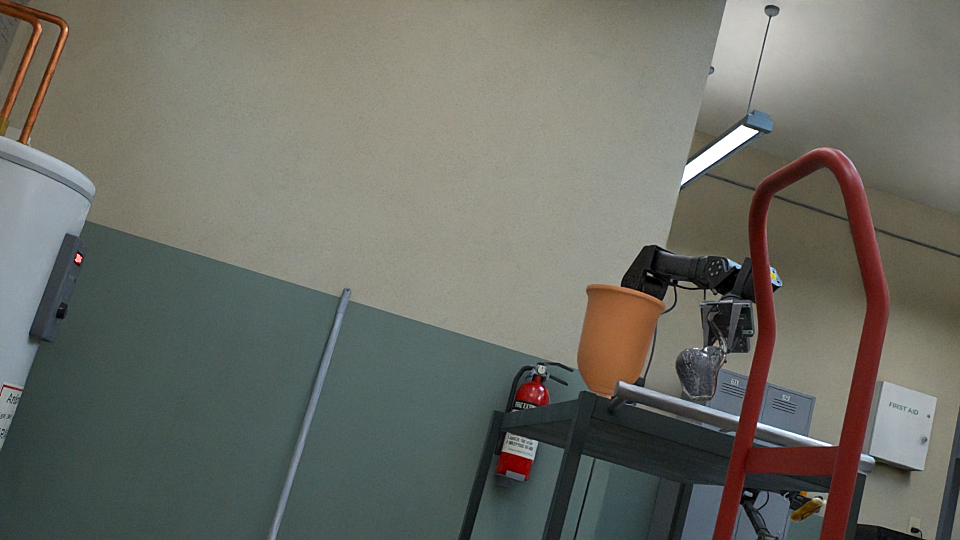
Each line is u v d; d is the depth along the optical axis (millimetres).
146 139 3530
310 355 3491
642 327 2245
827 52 5500
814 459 1310
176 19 3613
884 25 5104
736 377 6193
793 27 5354
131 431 3368
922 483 6752
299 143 3604
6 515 3273
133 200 3490
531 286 3641
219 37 3624
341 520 3418
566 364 3614
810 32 5355
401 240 3601
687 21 3895
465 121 3705
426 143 3671
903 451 6608
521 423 2290
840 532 1194
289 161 3589
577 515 3534
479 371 3565
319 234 3562
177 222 3499
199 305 3465
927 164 6463
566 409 1939
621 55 3834
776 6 5204
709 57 3884
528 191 3696
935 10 4865
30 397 3340
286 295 3512
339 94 3654
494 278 3626
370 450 3469
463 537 2452
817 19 5218
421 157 3660
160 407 3394
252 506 3385
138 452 3361
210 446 3396
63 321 3393
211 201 3527
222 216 3524
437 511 3468
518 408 3465
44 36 3536
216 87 3594
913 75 5483
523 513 3508
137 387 3393
